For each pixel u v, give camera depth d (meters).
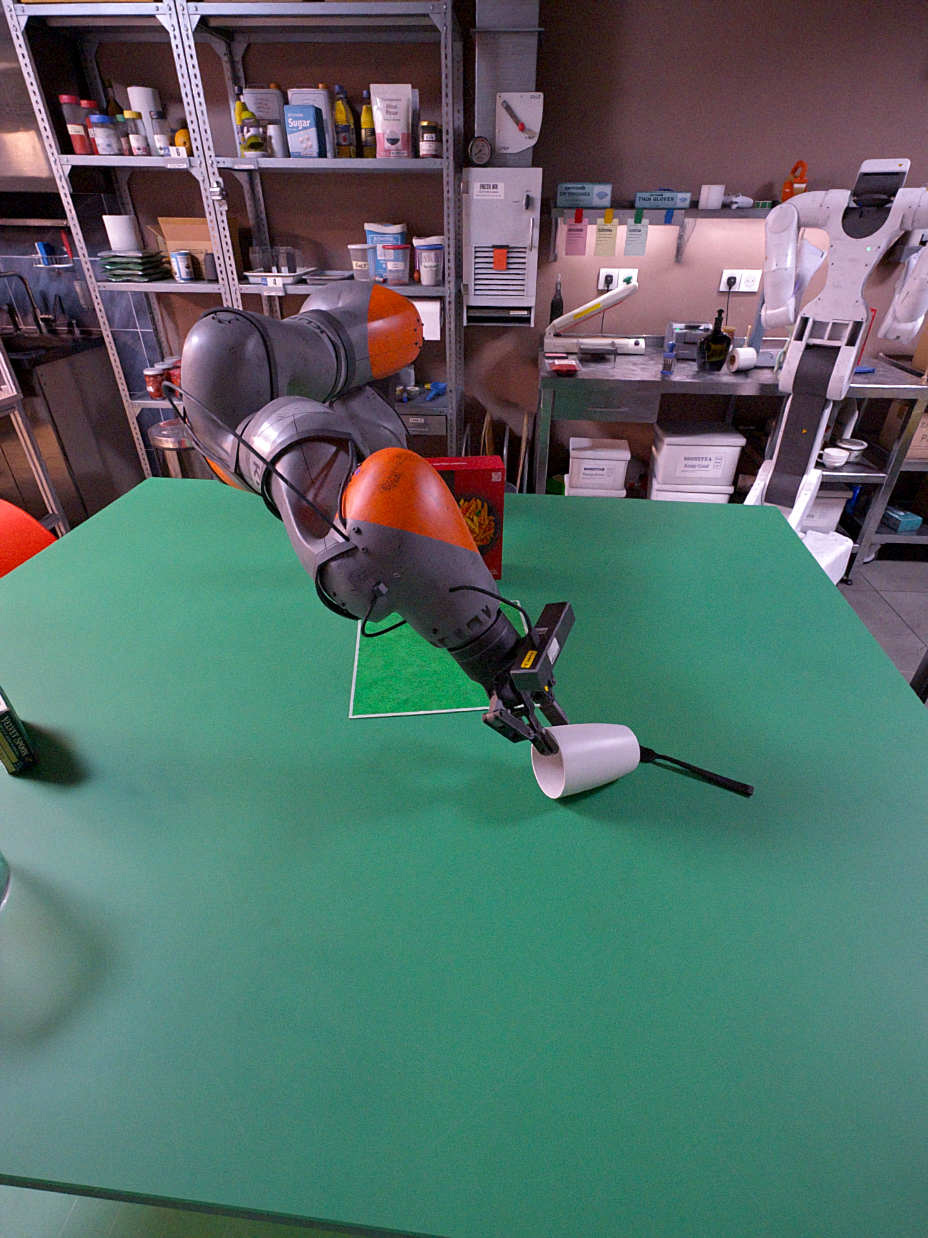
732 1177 0.450
